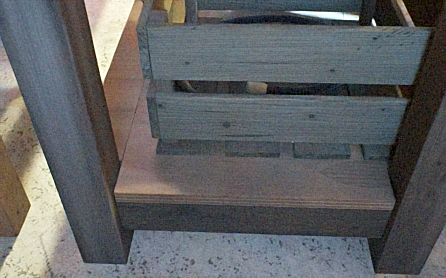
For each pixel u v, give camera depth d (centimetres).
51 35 43.2
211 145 64.1
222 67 54.0
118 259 67.8
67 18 43.0
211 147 63.9
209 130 60.7
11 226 70.5
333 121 58.7
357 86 73.3
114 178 60.6
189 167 62.4
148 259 69.5
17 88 100.0
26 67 45.7
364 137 60.3
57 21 42.2
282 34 50.8
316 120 58.7
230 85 73.7
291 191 59.3
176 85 73.7
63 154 53.7
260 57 52.9
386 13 76.9
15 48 44.3
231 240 71.9
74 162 54.5
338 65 53.2
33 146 87.1
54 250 70.7
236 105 57.7
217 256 69.8
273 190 59.5
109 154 58.0
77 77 46.3
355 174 61.4
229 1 85.9
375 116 57.9
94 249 66.4
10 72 104.2
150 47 52.6
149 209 61.9
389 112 57.4
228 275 67.5
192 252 70.4
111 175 59.2
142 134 67.2
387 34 50.3
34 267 68.7
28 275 67.7
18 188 72.0
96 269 68.4
